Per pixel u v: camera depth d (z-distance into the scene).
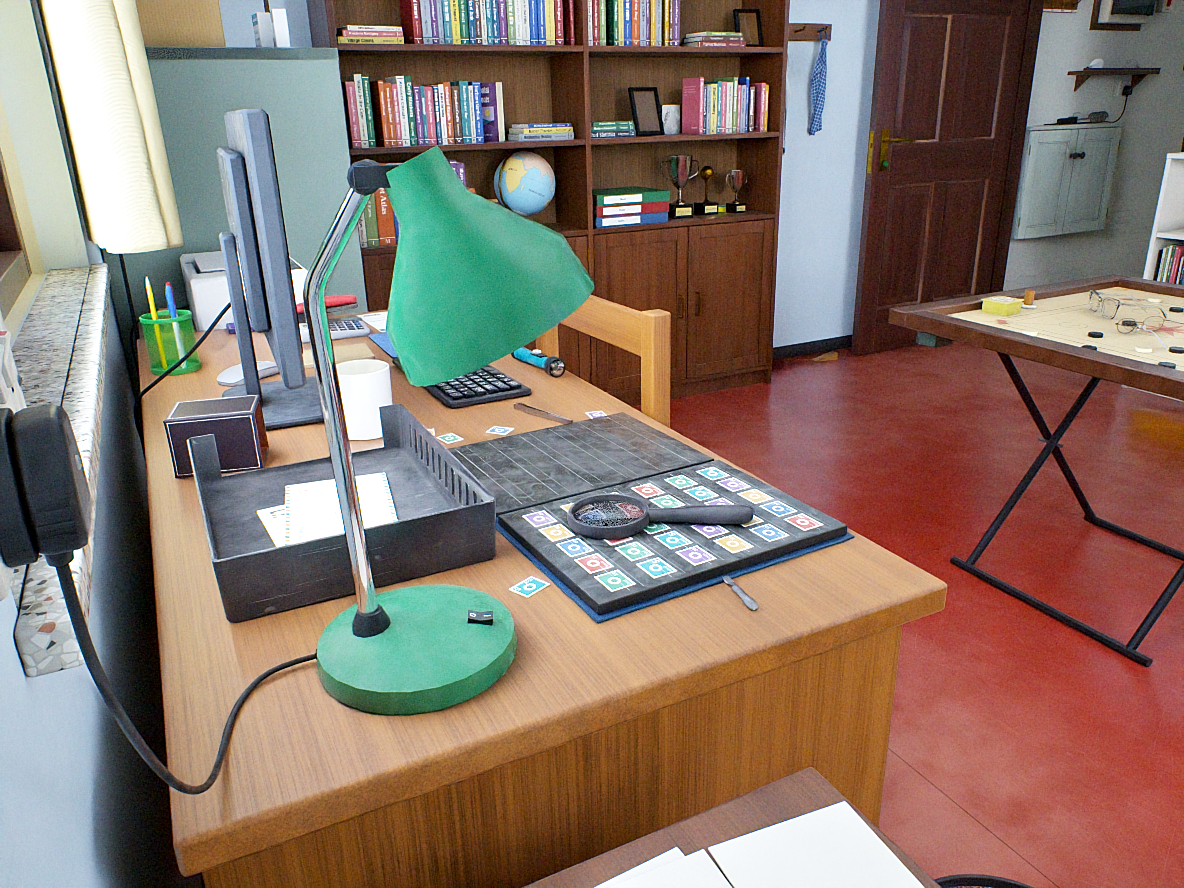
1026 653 1.975
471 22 2.921
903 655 1.978
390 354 1.598
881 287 4.254
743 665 0.713
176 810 0.561
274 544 0.898
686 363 3.702
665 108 3.527
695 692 0.697
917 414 3.499
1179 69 4.970
